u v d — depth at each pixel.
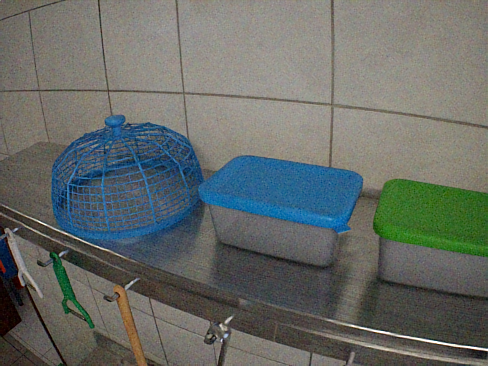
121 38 0.648
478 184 0.465
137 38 0.633
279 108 0.568
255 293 0.384
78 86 0.749
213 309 0.403
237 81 0.581
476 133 0.442
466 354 0.283
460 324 0.307
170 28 0.595
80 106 0.770
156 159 0.699
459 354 0.286
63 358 1.586
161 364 1.082
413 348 0.308
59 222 0.511
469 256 0.398
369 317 0.337
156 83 0.653
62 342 1.468
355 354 0.337
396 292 0.364
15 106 0.899
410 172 0.511
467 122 0.443
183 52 0.603
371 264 0.410
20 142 0.951
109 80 0.701
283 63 0.535
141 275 0.446
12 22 0.781
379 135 0.512
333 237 0.465
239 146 0.628
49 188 0.632
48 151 0.809
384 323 0.327
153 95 0.667
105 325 1.146
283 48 0.526
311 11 0.484
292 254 0.440
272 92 0.562
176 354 1.008
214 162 0.665
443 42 0.418
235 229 0.495
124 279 0.462
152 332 1.012
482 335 0.287
